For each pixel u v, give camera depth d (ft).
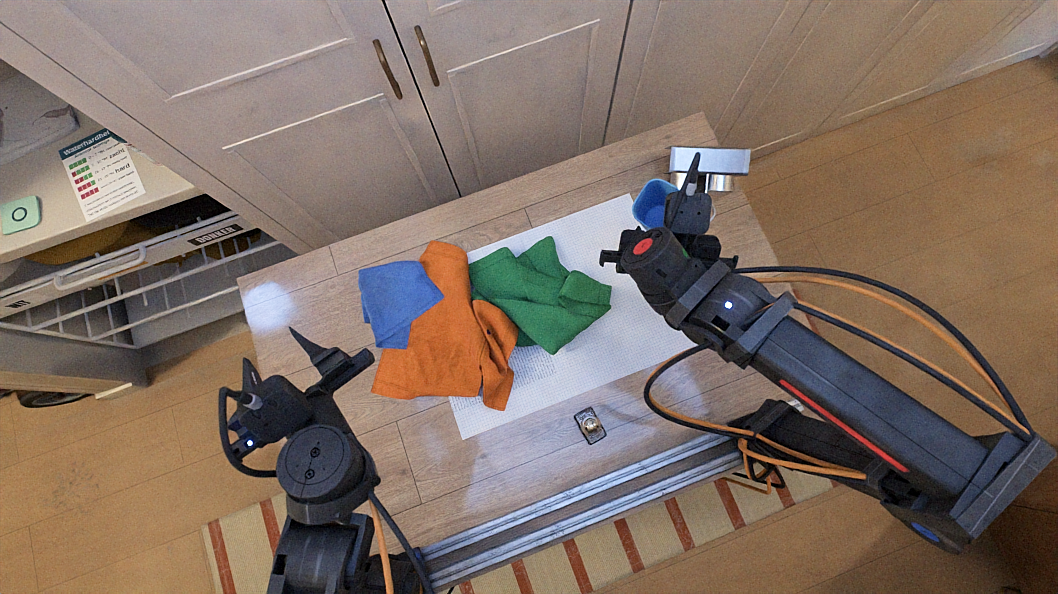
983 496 1.405
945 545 1.618
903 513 1.657
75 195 3.054
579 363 3.026
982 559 5.180
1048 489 4.313
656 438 2.930
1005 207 5.968
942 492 1.477
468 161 3.790
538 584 5.184
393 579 2.326
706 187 3.050
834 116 5.740
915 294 5.767
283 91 2.537
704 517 5.292
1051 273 5.793
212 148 2.722
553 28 2.814
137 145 2.524
